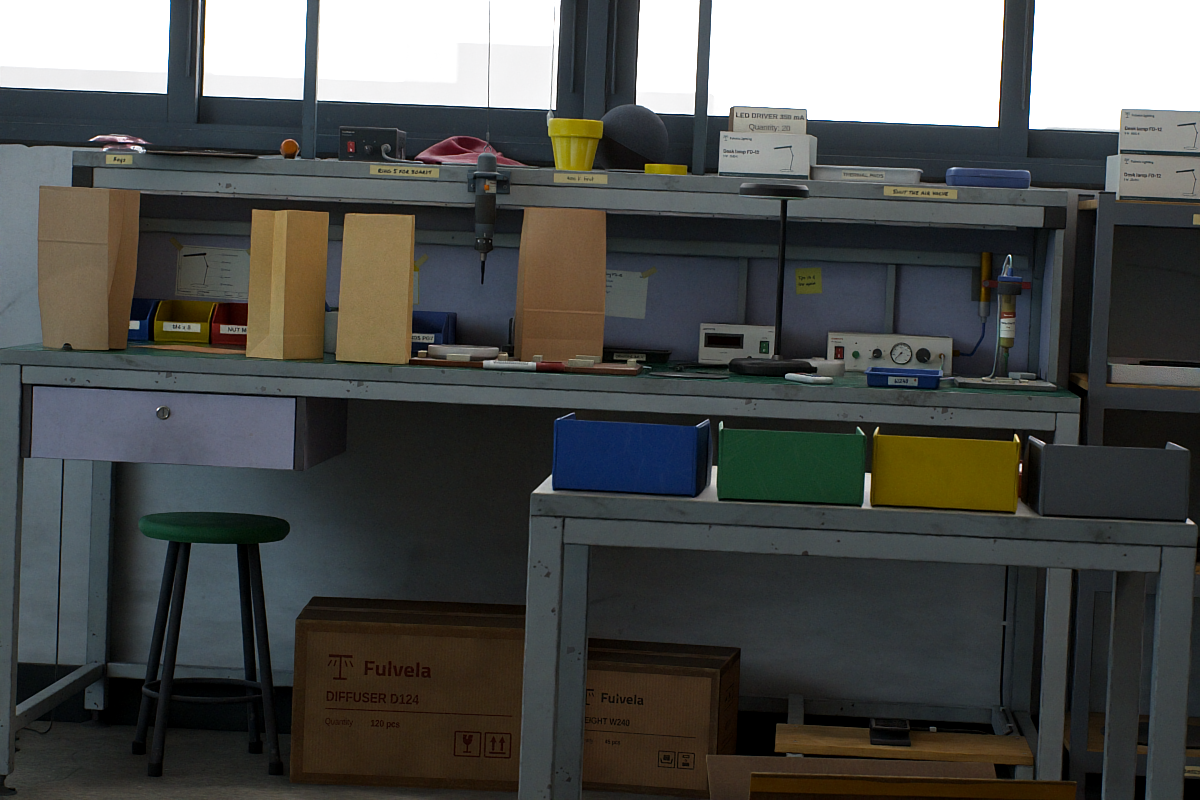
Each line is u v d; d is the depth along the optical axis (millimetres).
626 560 5985
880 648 5961
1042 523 3544
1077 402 5138
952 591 5945
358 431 6007
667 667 5538
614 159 5769
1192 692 5924
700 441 3643
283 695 6035
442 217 5916
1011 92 5895
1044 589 5932
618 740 5561
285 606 6036
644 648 5757
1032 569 5877
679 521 3573
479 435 5991
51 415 5266
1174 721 3547
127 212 5327
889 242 5860
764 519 3566
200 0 6009
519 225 5907
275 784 5506
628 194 5650
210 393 5692
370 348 5271
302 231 5299
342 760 5523
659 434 3603
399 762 5523
